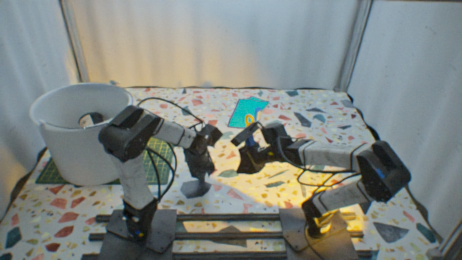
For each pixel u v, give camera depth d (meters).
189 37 1.702
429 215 1.163
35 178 1.260
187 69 1.804
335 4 1.623
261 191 1.246
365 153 0.780
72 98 1.297
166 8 1.596
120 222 1.069
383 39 1.496
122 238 1.033
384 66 1.462
